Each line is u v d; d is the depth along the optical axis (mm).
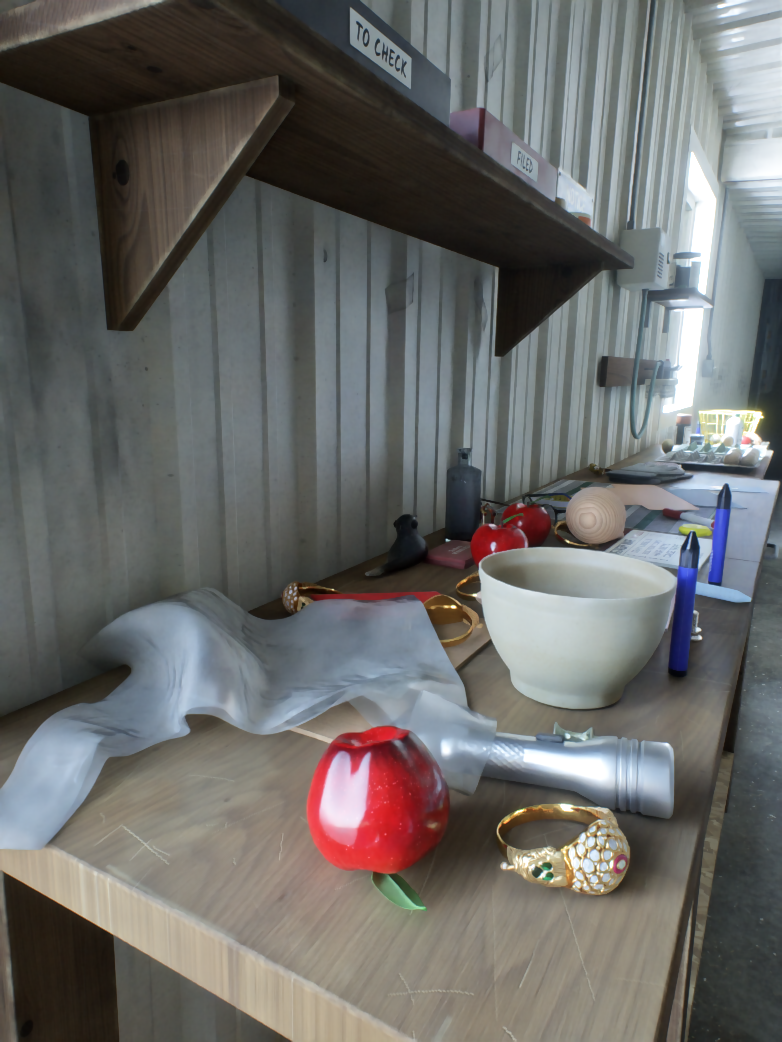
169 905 362
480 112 698
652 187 2452
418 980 320
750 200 4286
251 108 483
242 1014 917
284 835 415
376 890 373
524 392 1582
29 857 417
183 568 708
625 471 1791
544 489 1637
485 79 1214
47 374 577
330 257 890
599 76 1756
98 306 606
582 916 359
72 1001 592
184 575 709
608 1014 307
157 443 679
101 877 384
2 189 528
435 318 1160
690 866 397
